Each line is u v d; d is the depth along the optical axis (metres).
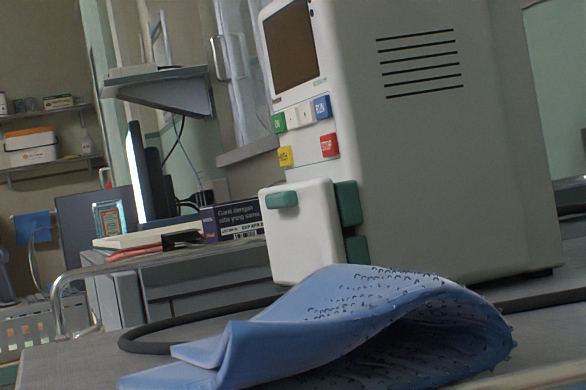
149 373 0.459
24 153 8.090
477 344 0.425
